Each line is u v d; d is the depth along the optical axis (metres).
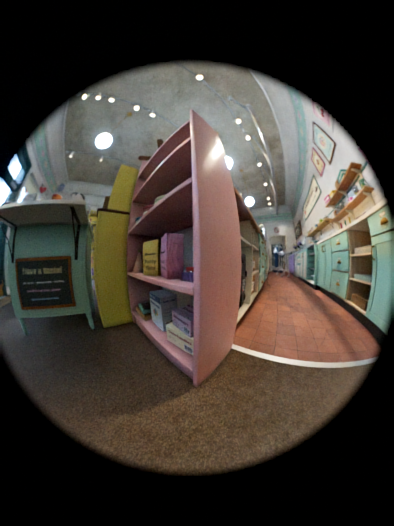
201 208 0.229
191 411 0.144
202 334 0.246
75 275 0.445
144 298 0.802
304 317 0.543
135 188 0.672
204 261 0.239
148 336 0.560
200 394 0.217
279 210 4.342
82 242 0.472
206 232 0.243
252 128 0.825
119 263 0.691
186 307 0.466
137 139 1.262
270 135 0.810
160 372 0.322
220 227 0.296
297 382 0.122
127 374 0.270
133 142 1.322
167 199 0.323
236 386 0.229
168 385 0.257
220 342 0.339
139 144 1.450
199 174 0.223
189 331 0.347
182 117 0.813
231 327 0.410
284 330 0.498
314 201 1.203
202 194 0.232
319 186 0.747
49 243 0.283
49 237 0.277
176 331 0.387
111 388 0.171
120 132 0.858
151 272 0.489
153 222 0.533
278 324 0.591
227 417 0.104
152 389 0.226
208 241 0.250
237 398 0.173
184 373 0.327
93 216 2.855
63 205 0.212
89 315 0.502
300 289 1.309
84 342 0.356
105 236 0.598
